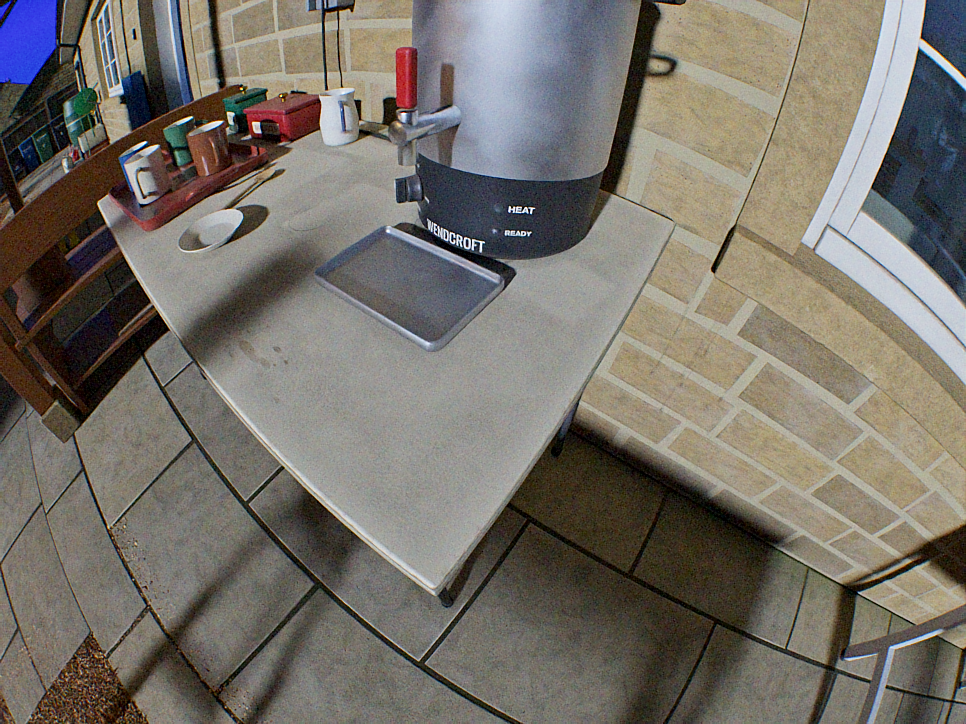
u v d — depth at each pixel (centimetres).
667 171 53.4
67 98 468.0
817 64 26.9
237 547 82.1
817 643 63.6
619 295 40.8
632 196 60.4
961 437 29.9
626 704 62.9
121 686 45.0
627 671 68.7
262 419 28.6
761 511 83.1
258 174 58.2
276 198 51.8
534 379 33.0
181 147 60.9
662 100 46.2
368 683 65.4
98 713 34.6
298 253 42.6
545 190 36.0
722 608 77.1
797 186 40.4
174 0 113.1
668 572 85.3
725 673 64.6
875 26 16.1
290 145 67.2
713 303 62.5
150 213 50.4
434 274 40.3
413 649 72.1
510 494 26.9
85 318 129.1
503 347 35.0
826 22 21.5
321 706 59.7
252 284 38.9
